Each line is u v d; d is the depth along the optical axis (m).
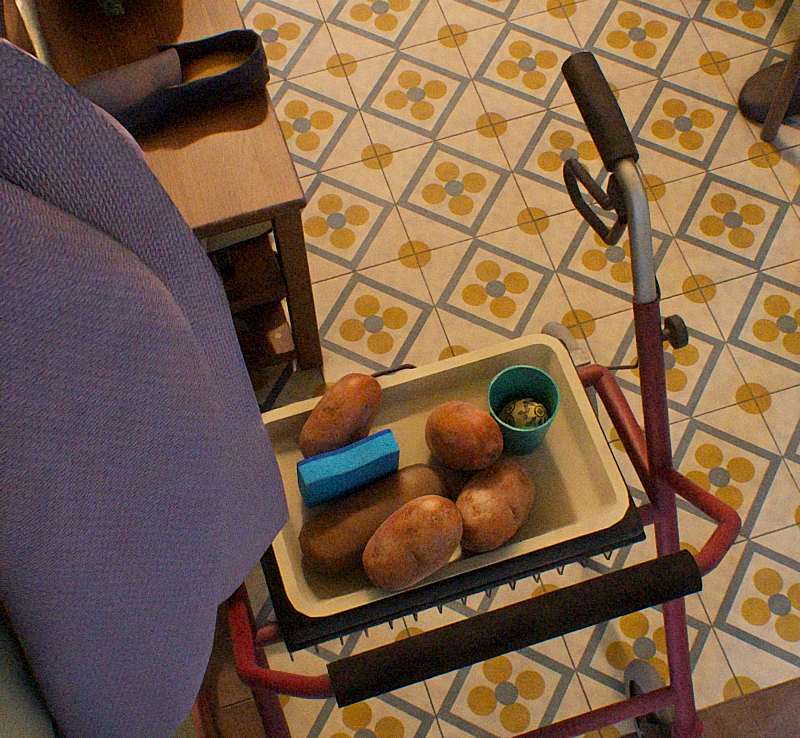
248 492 0.858
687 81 2.336
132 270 0.552
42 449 0.578
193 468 0.656
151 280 0.565
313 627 1.345
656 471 1.404
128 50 1.787
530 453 1.420
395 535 1.297
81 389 0.567
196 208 1.675
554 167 2.261
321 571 1.344
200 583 0.746
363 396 1.368
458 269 2.175
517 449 1.398
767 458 2.022
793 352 2.101
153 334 0.574
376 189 2.246
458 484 1.405
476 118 2.308
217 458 0.666
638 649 1.897
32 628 0.696
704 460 2.022
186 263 0.651
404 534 1.294
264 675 1.165
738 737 1.843
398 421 1.438
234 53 1.748
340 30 2.397
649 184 2.243
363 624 1.369
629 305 2.141
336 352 2.111
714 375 2.085
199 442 0.645
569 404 1.428
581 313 2.136
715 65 2.352
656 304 1.296
